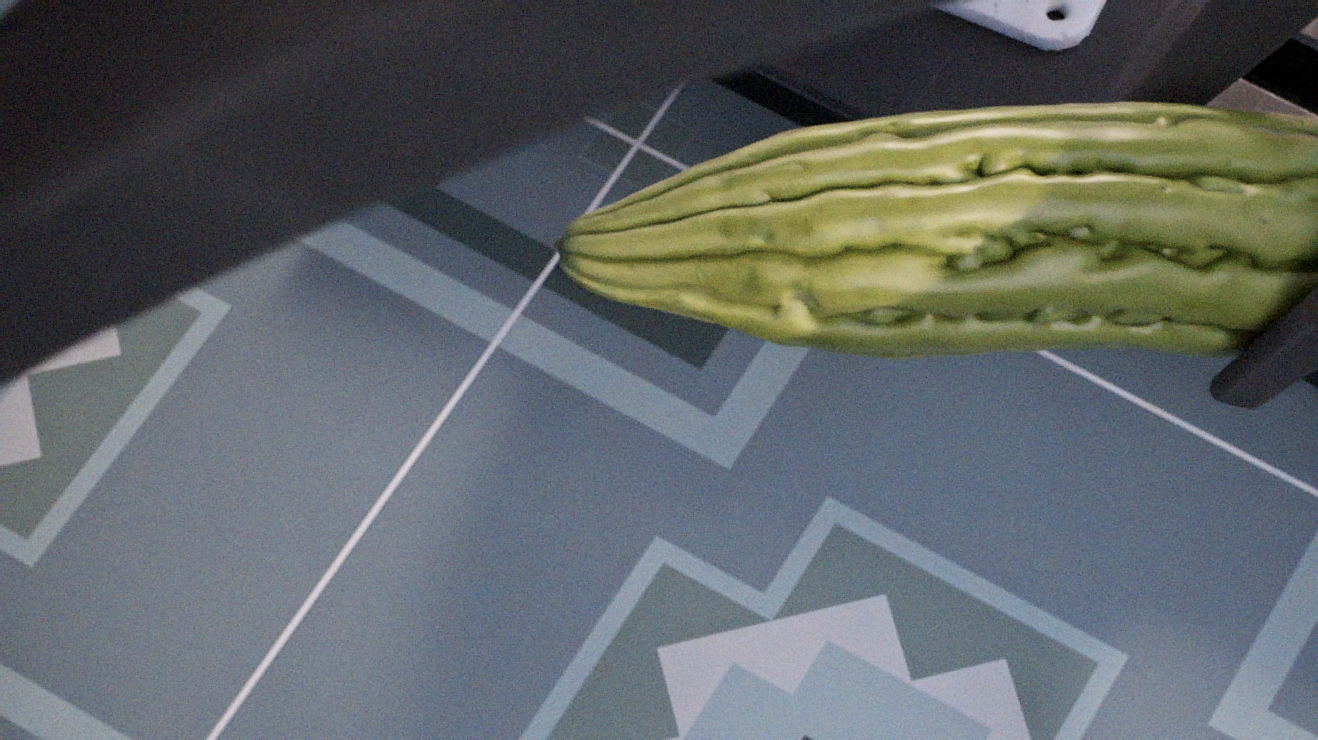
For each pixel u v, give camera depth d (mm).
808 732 680
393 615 689
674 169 739
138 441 705
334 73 156
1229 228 434
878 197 424
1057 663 688
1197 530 703
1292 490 708
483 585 692
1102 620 693
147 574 691
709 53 162
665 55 161
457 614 689
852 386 716
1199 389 718
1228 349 446
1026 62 699
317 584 691
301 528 697
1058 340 438
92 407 708
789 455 708
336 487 701
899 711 682
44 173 162
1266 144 441
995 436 712
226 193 166
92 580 690
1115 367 720
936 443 710
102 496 699
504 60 158
